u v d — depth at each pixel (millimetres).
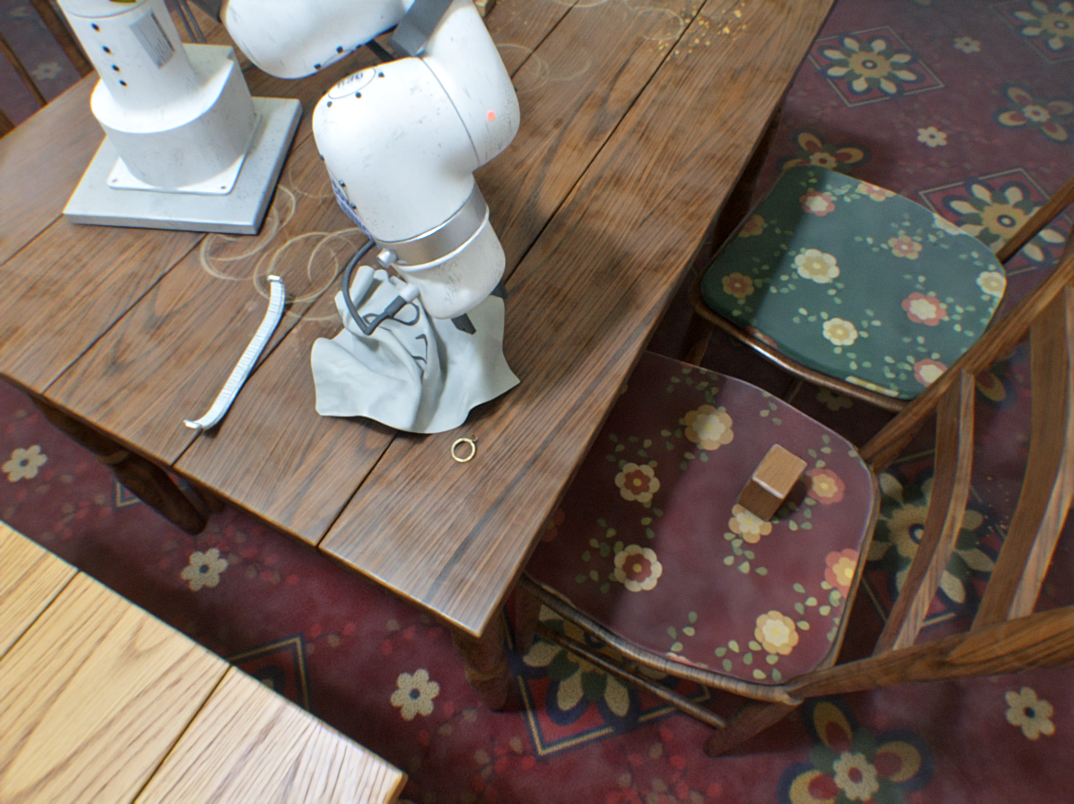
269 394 654
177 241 748
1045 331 647
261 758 502
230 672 532
